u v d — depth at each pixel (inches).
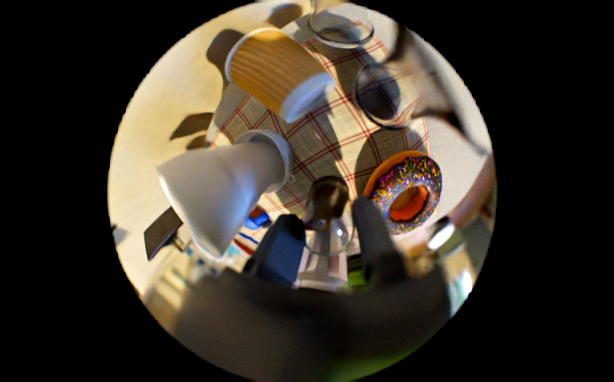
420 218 2.89
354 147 3.61
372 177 3.40
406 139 2.69
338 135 3.51
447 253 23.44
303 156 4.33
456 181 2.04
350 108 2.86
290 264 2.55
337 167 4.23
